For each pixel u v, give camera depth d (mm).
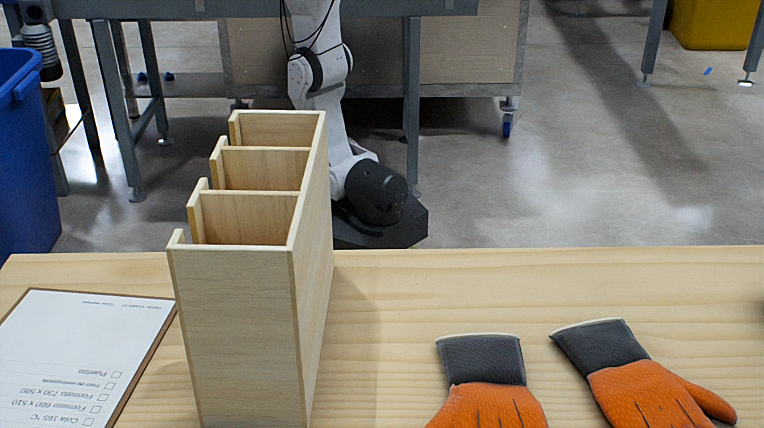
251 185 902
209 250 705
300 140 980
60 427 839
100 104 3661
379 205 2345
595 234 2691
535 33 4510
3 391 885
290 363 780
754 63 3758
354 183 2383
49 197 2563
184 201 2893
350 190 2401
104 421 845
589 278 1071
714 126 3427
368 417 854
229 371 789
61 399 874
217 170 863
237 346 770
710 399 846
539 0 5070
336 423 846
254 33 3064
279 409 817
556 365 923
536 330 977
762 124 3442
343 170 2418
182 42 4401
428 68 3156
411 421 848
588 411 860
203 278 723
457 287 1054
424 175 3057
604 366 891
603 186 2977
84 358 931
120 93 2674
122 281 1069
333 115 2463
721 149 3237
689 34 4203
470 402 835
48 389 887
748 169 3088
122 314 1002
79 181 3027
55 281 1070
